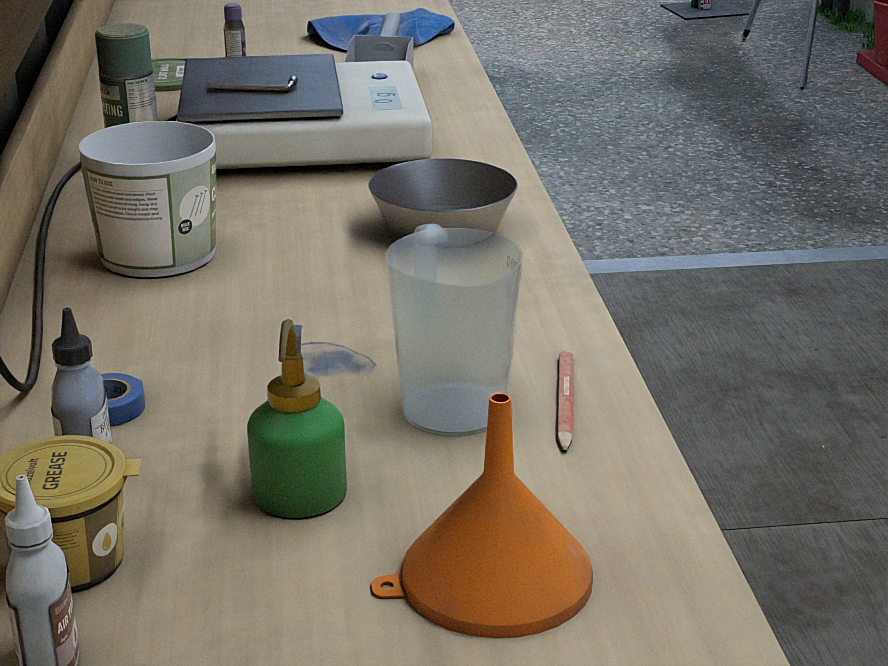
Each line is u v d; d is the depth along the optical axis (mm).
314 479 1105
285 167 1837
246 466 1189
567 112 4969
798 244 3919
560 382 1304
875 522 2703
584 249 3889
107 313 1451
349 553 1078
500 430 985
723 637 989
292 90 1851
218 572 1056
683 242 3932
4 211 1495
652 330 3433
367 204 1720
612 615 1010
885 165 4485
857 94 5155
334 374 1333
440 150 1895
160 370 1341
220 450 1211
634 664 963
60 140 1901
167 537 1097
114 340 1396
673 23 6061
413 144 1801
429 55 2308
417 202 1694
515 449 1213
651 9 6279
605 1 6411
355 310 1457
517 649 977
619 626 999
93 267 1554
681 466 1188
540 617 990
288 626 1000
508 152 1888
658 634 991
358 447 1216
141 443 1222
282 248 1600
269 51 2330
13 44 1687
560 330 1415
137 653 974
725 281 3686
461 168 1697
